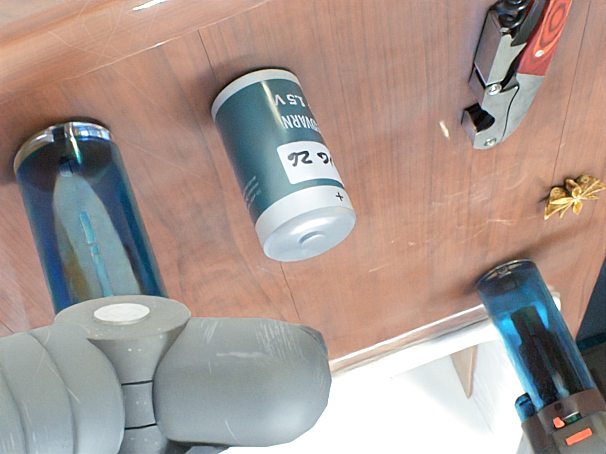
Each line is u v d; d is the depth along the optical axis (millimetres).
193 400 147
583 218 585
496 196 522
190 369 147
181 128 382
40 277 446
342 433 1034
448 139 454
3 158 363
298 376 147
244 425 148
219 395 146
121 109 360
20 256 425
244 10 335
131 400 148
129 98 356
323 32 358
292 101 361
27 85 333
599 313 4016
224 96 366
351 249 522
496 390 863
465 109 436
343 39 366
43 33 319
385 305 605
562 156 506
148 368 147
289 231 347
